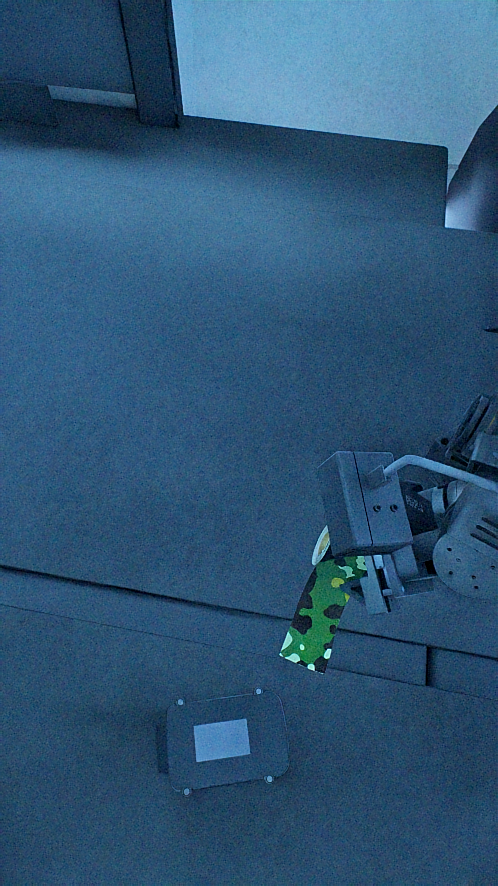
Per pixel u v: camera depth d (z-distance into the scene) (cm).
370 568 48.0
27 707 59.0
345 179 96.3
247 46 103.5
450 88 104.4
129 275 85.5
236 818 54.7
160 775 56.3
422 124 110.2
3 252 87.4
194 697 59.5
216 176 96.5
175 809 55.0
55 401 75.6
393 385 76.9
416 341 80.2
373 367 78.2
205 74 109.0
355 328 81.2
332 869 53.0
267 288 84.4
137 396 76.0
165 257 87.1
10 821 54.6
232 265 86.4
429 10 94.9
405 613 63.4
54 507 68.9
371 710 59.0
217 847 53.7
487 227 93.2
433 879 52.7
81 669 60.7
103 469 71.2
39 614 63.2
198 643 62.0
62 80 100.3
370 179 96.3
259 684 60.1
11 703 59.2
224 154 99.0
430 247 88.3
